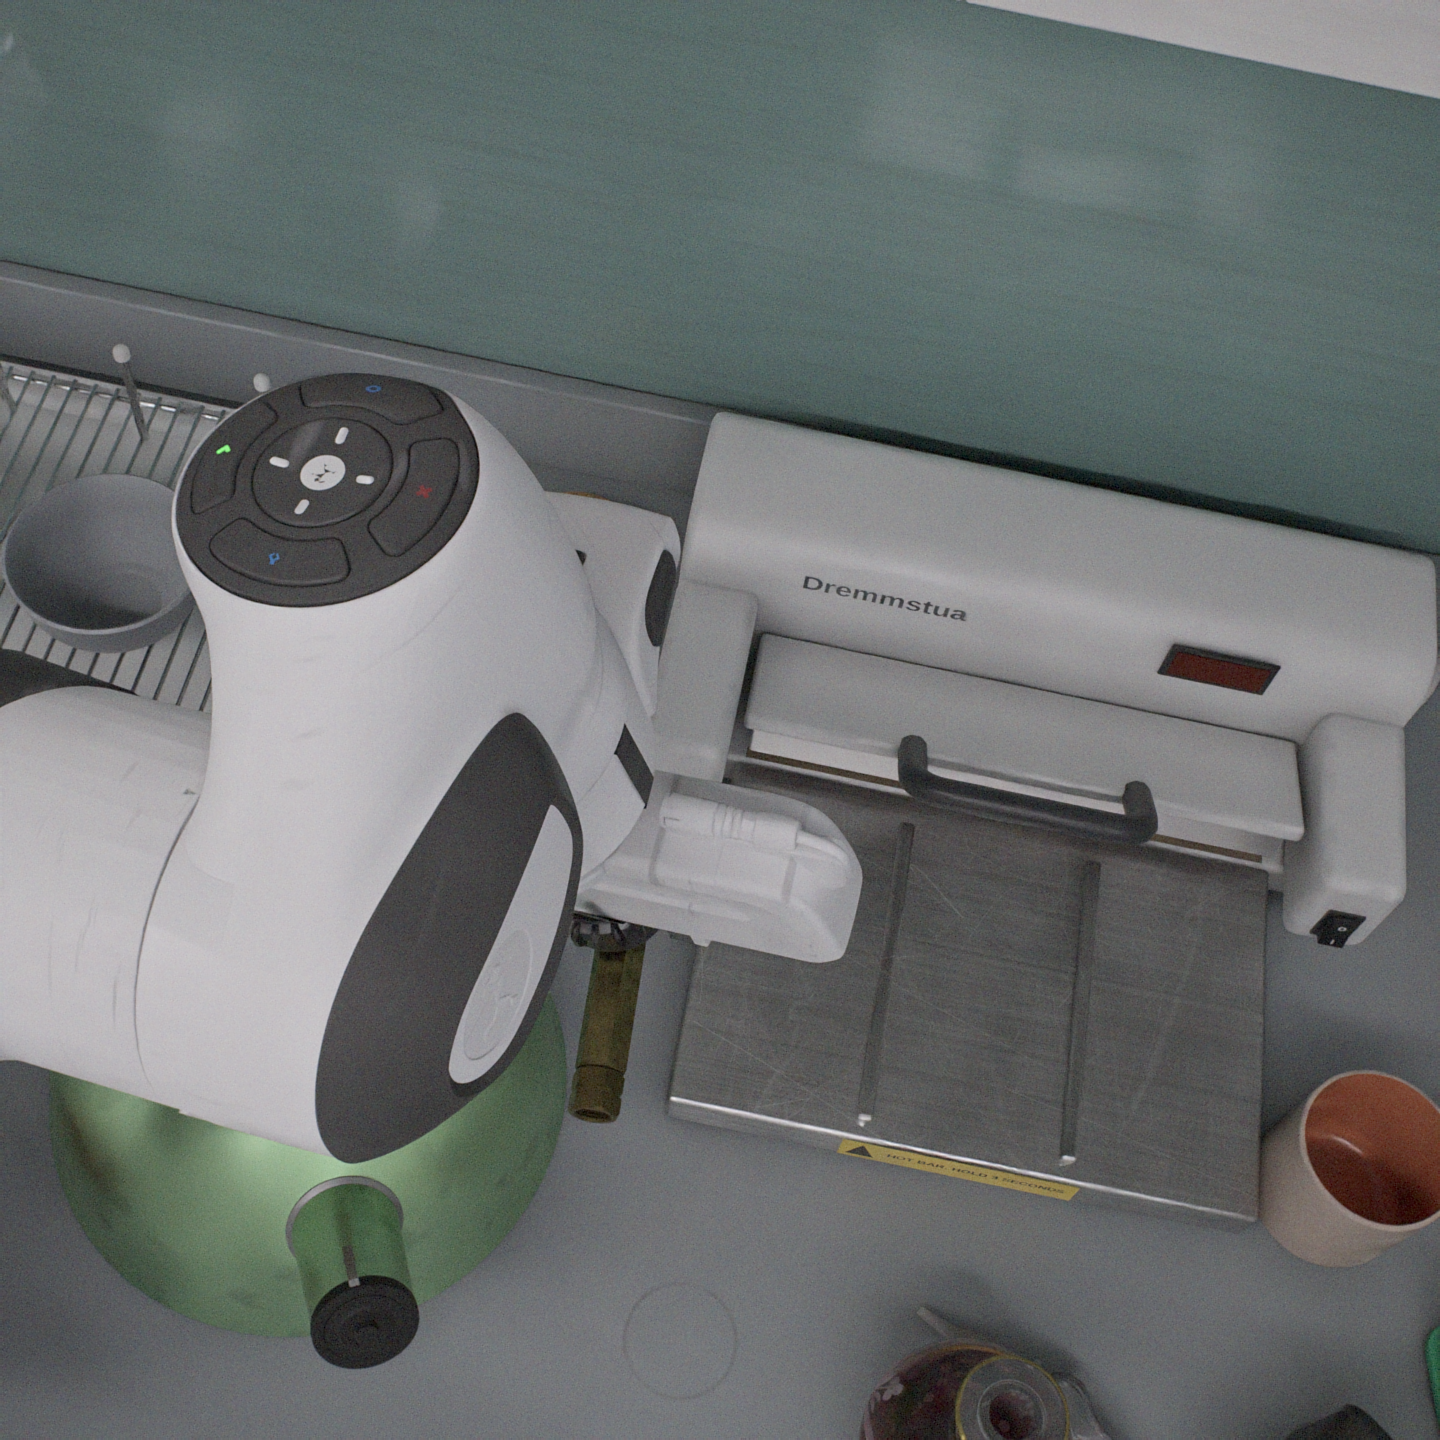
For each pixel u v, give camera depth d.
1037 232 0.912
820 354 1.014
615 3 0.841
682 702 0.931
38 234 1.045
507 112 0.907
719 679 0.940
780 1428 0.857
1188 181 0.869
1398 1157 0.929
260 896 0.396
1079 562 0.949
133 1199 0.800
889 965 0.936
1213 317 0.939
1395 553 0.975
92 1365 0.842
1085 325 0.960
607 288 1.000
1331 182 0.855
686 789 0.580
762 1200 0.910
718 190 0.926
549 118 0.906
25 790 0.418
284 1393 0.844
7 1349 0.842
